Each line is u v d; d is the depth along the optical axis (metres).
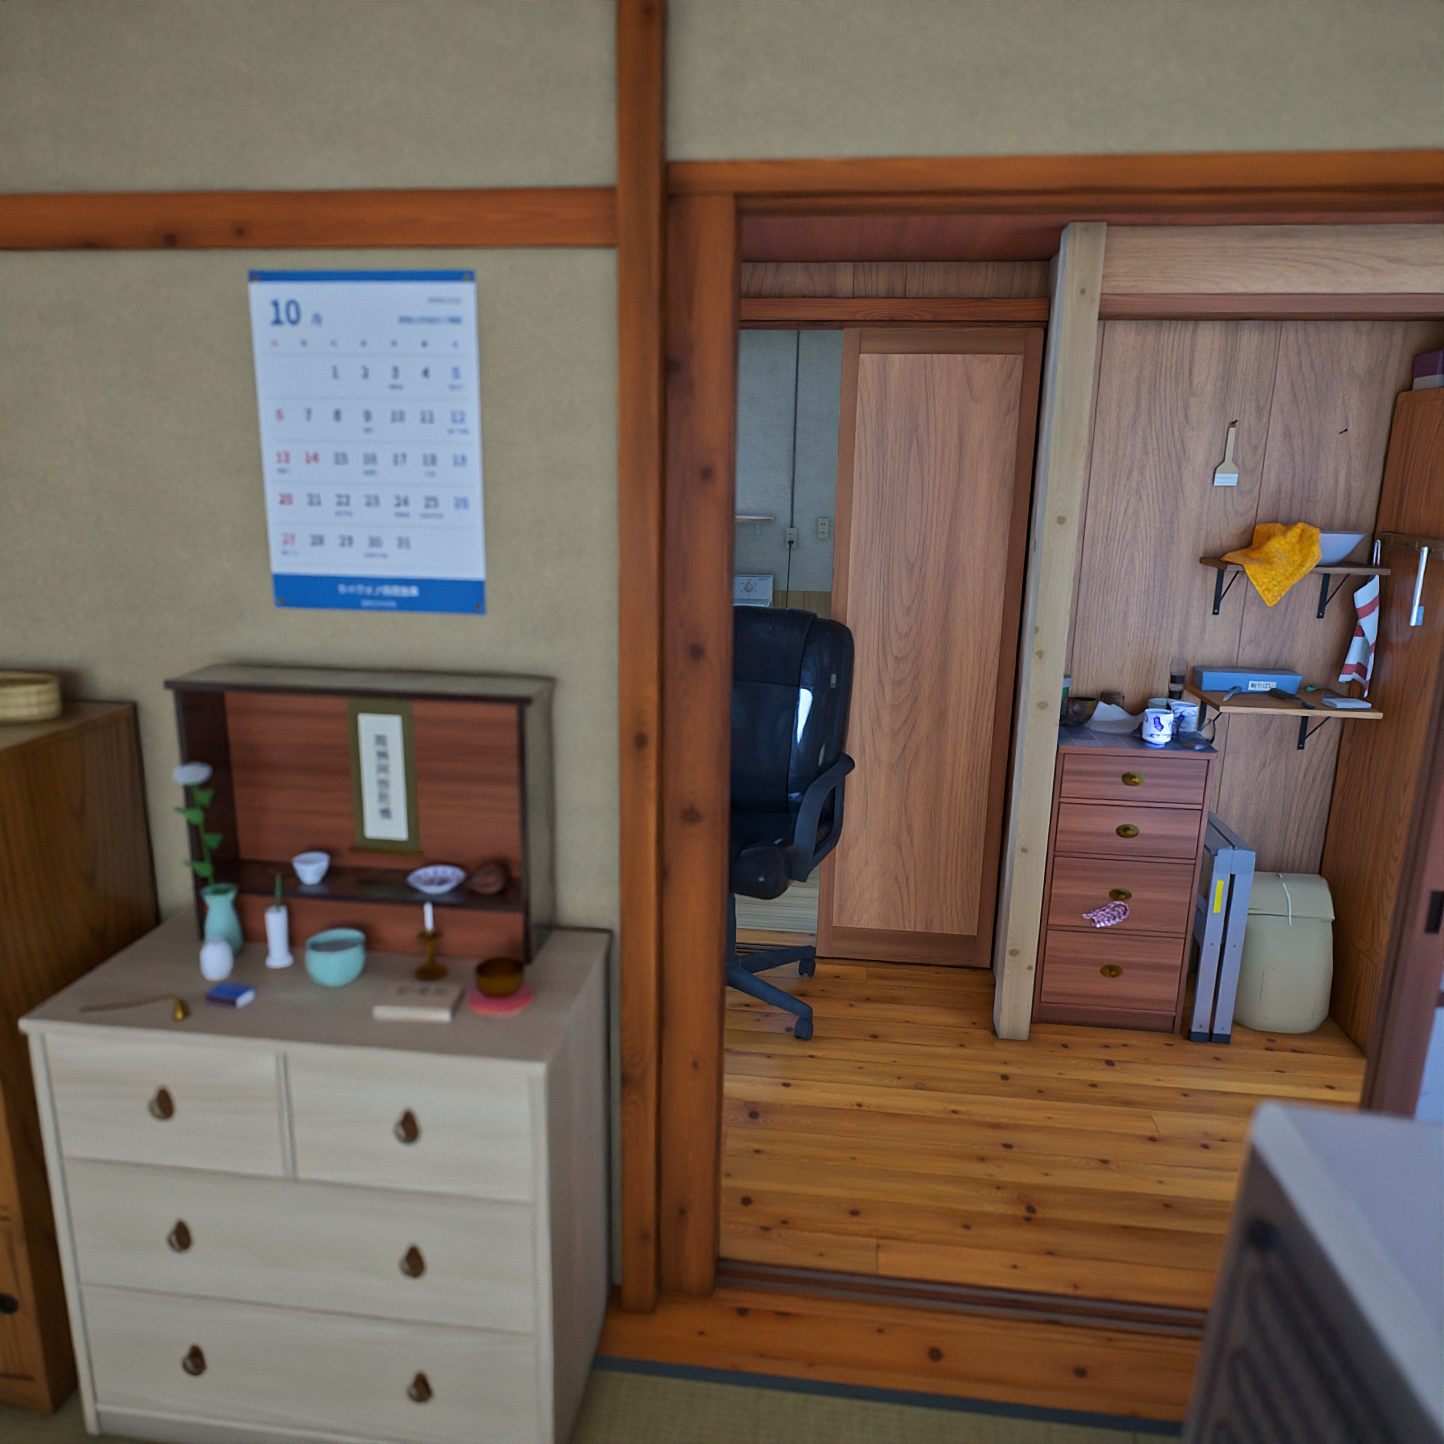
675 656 1.683
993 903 3.194
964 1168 2.325
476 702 1.575
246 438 1.693
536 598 1.696
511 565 1.688
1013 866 2.741
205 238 1.615
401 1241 1.506
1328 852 3.059
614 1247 1.961
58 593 1.795
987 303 2.806
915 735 3.118
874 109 1.476
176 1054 1.479
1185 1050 2.814
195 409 1.692
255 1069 1.469
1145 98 1.433
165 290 1.654
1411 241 2.356
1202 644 3.023
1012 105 1.454
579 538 1.665
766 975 3.185
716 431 1.596
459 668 1.738
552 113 1.528
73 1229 1.573
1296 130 1.420
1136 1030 2.909
